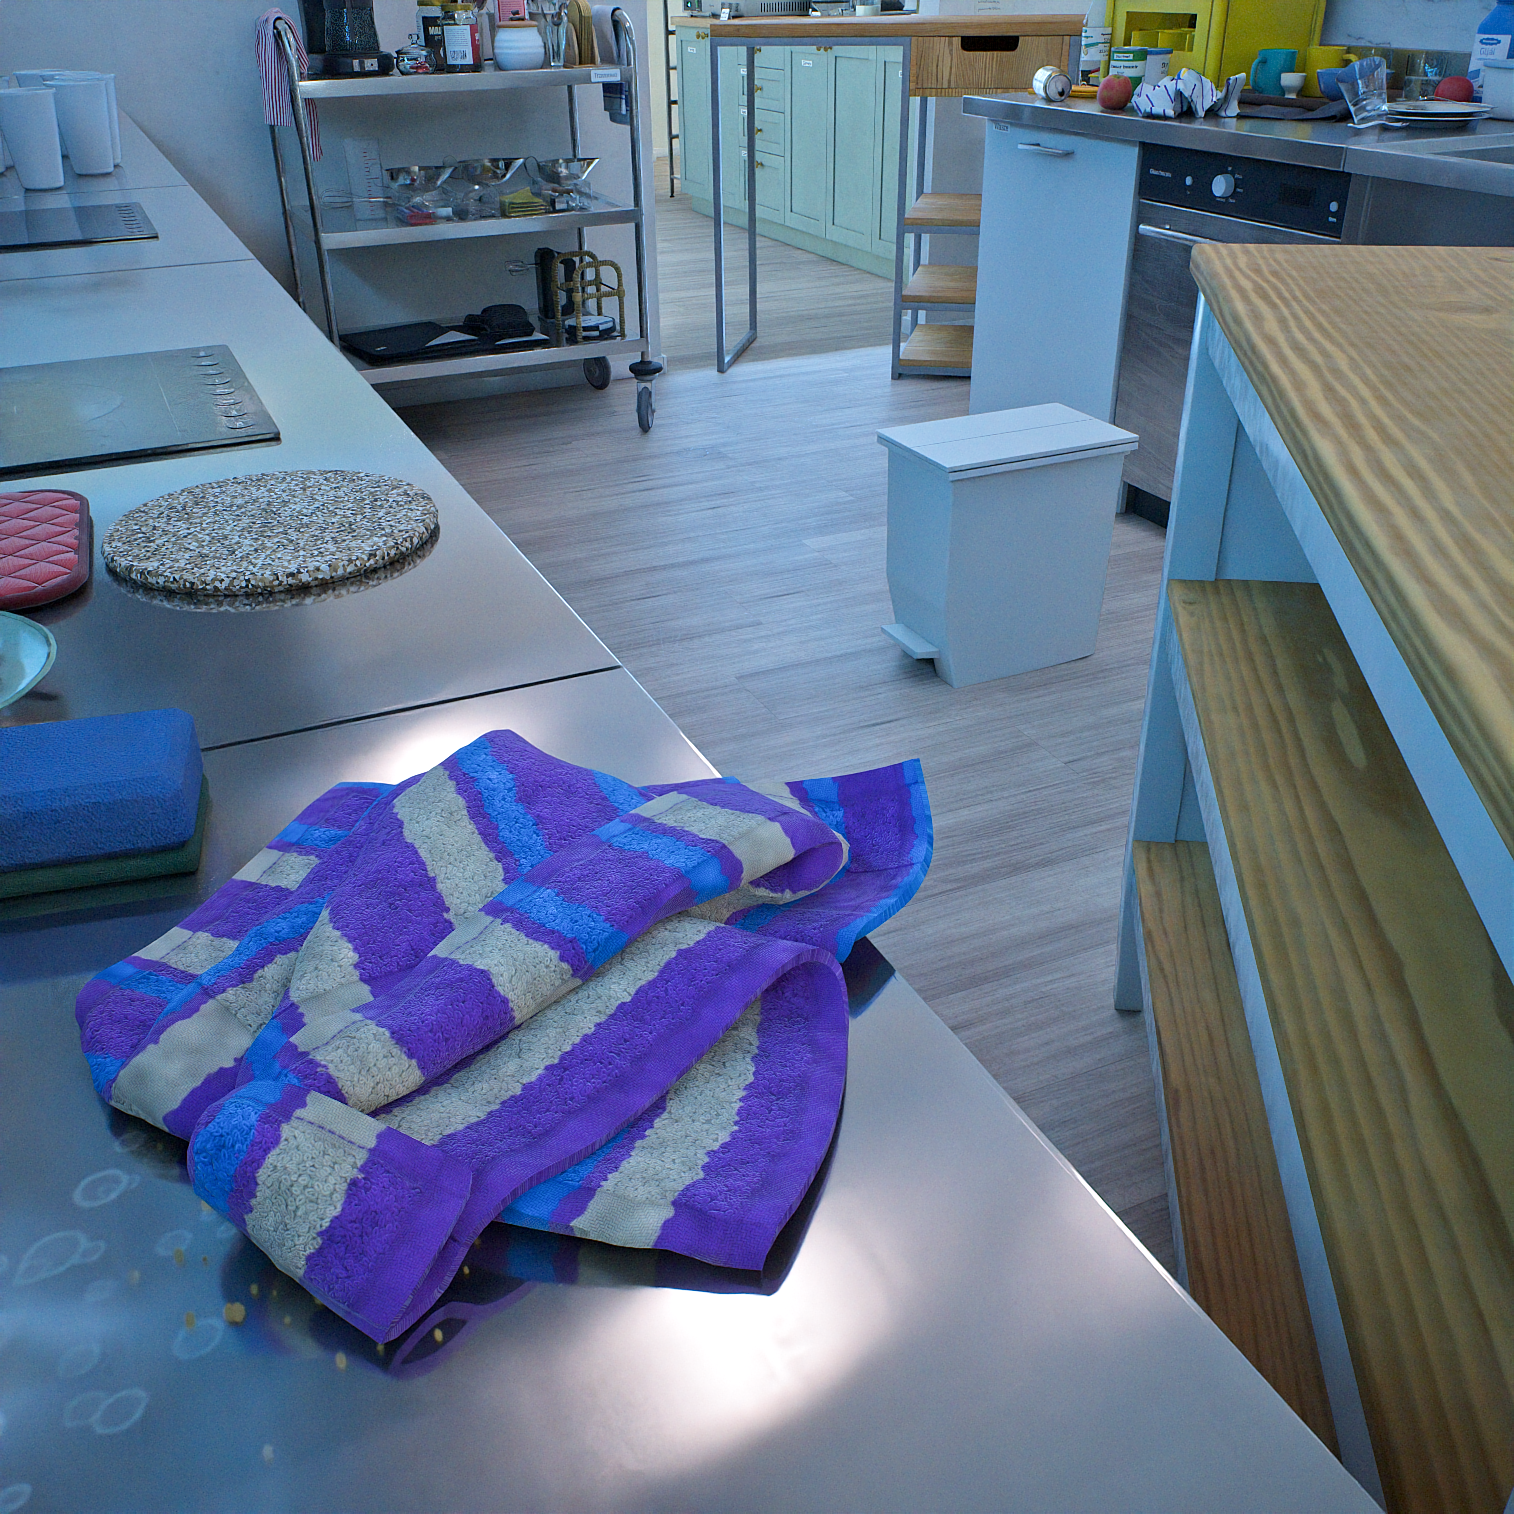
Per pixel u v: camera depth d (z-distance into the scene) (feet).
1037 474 8.067
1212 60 10.303
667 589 9.941
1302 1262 2.667
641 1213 1.219
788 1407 1.101
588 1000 1.403
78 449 3.260
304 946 1.445
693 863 1.486
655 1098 1.338
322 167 12.946
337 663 2.282
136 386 3.740
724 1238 1.205
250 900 1.681
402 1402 1.110
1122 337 10.412
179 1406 1.110
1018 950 6.290
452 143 13.304
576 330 12.817
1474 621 2.020
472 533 2.790
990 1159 1.323
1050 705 8.325
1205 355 4.618
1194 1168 4.008
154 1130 1.373
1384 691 2.384
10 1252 1.245
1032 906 6.578
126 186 7.267
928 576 8.306
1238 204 9.088
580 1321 1.173
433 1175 1.204
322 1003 1.368
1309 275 4.155
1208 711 4.110
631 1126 1.329
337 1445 1.078
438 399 14.234
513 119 13.431
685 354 15.803
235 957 1.478
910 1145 1.340
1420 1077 2.770
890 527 8.589
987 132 11.298
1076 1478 1.046
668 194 26.461
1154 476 10.388
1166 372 10.041
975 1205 1.275
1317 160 8.158
